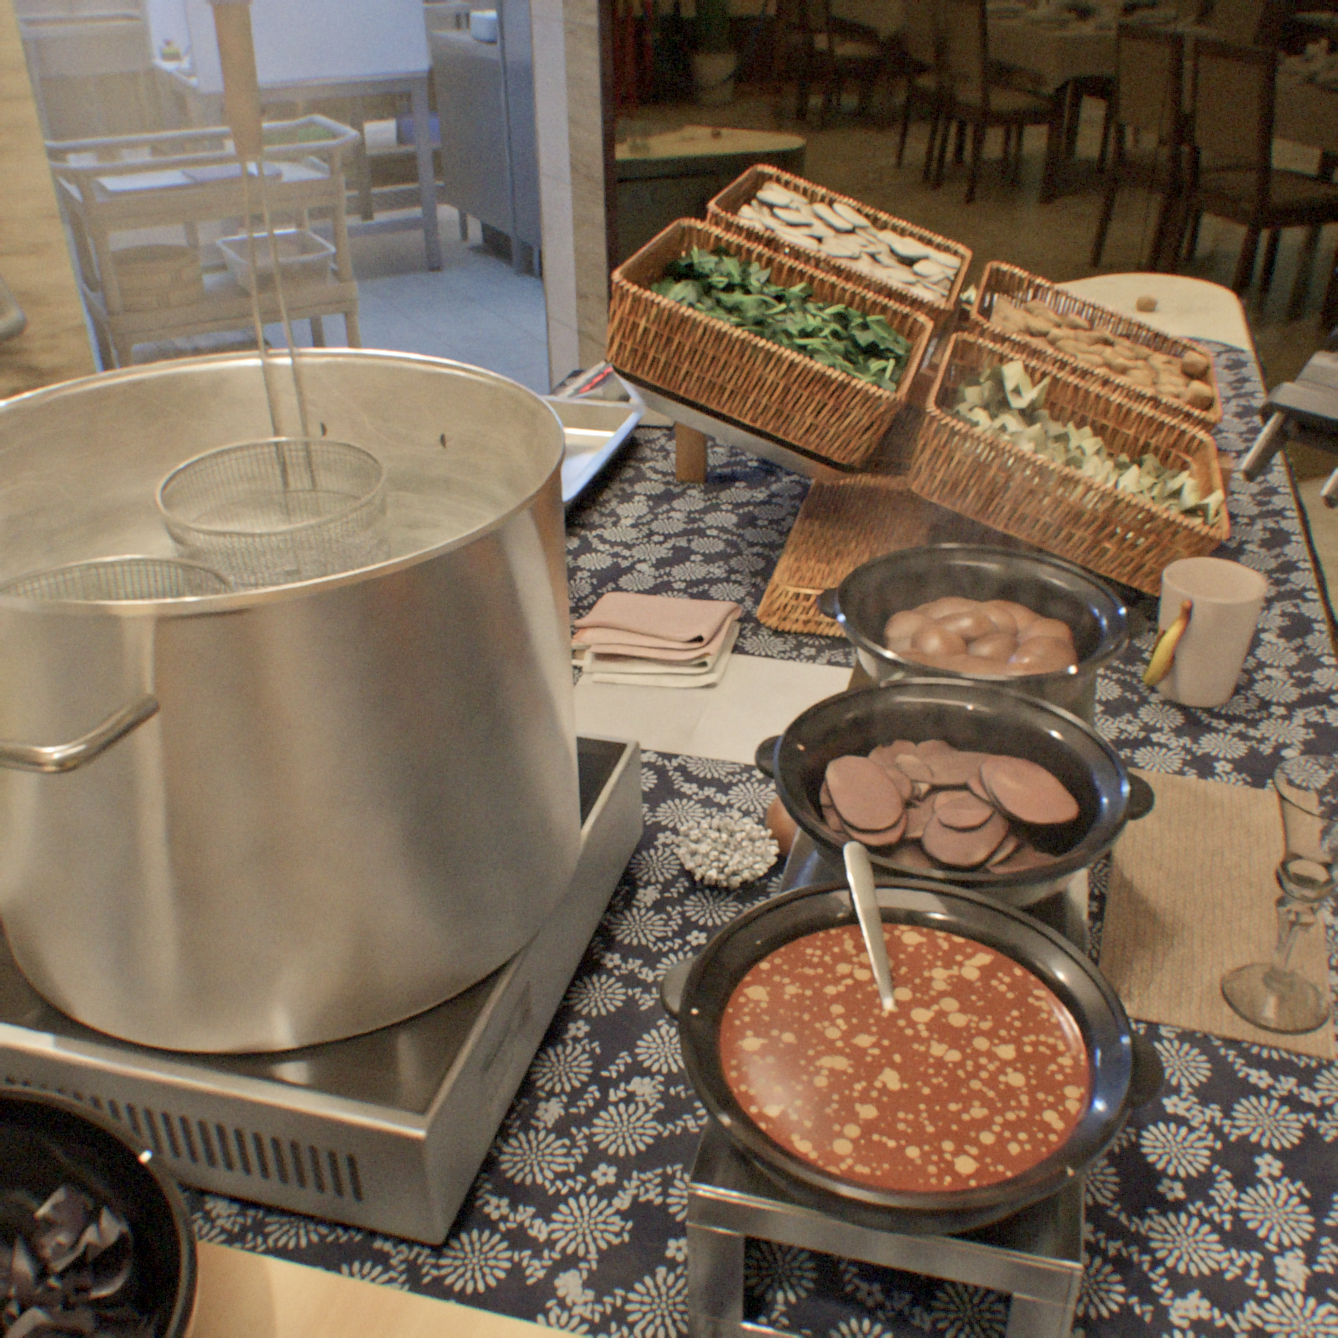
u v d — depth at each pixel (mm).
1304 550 1432
